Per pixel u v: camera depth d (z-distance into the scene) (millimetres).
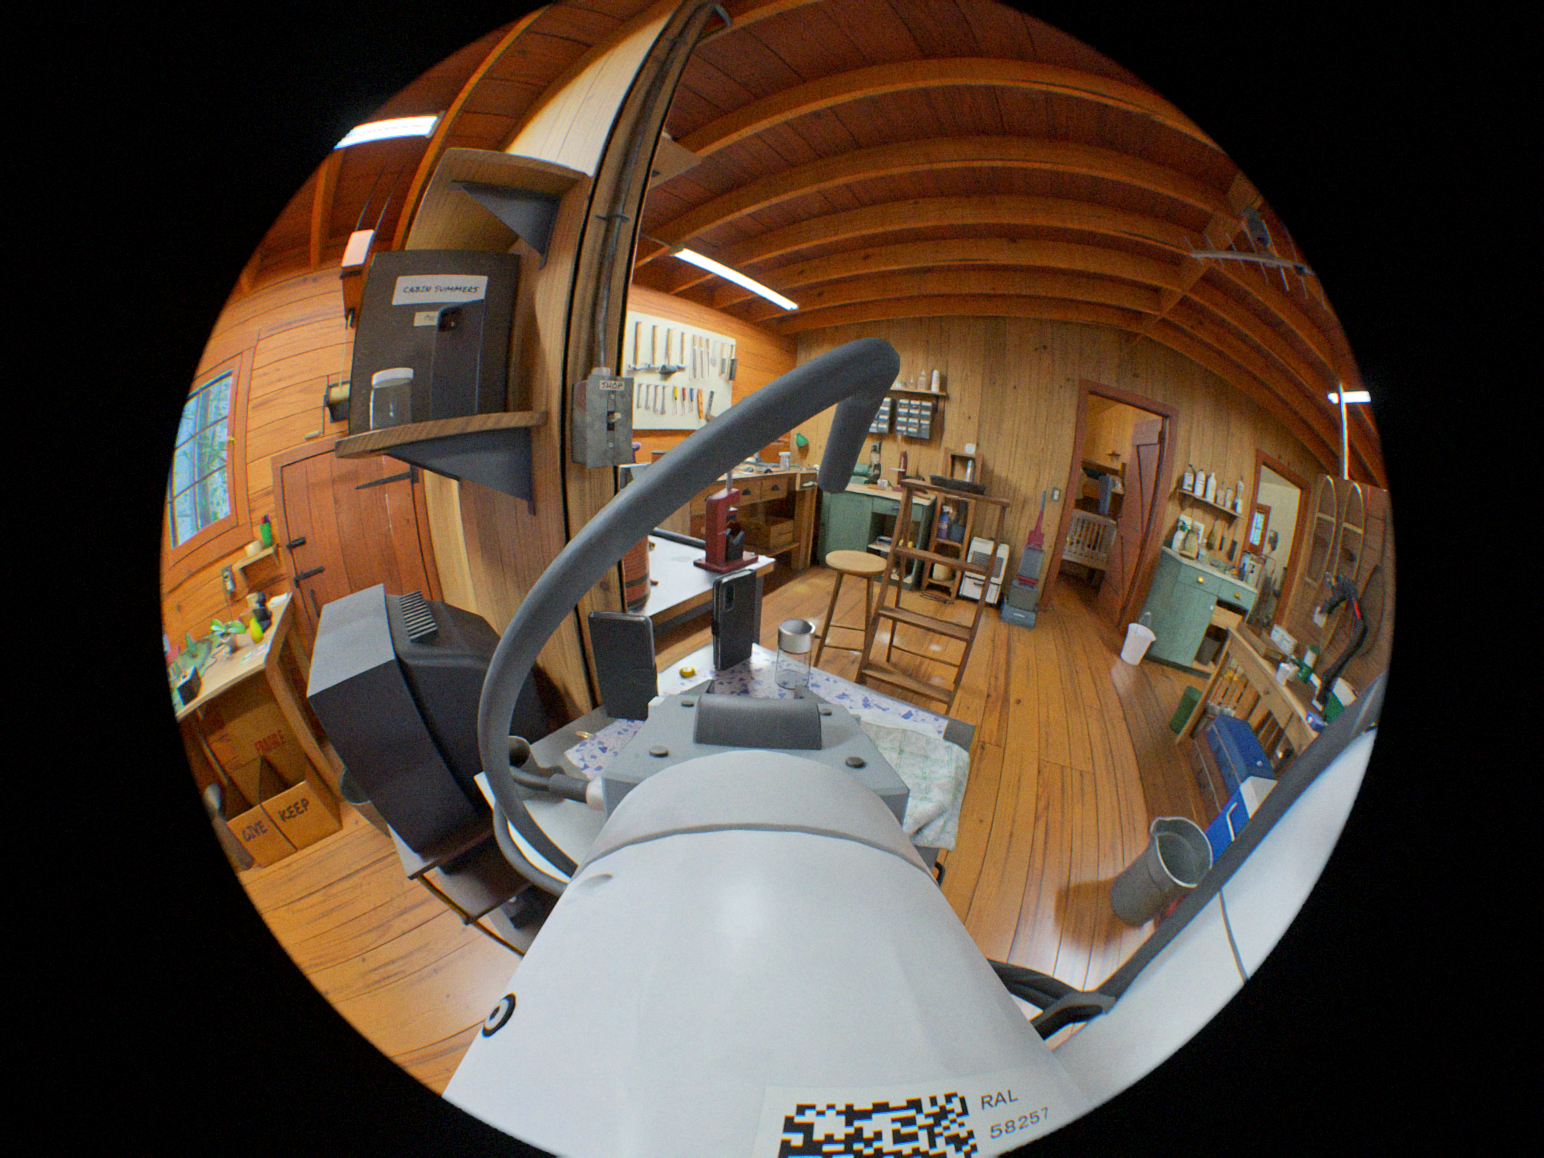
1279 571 1644
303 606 734
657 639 2204
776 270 2105
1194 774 979
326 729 204
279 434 460
